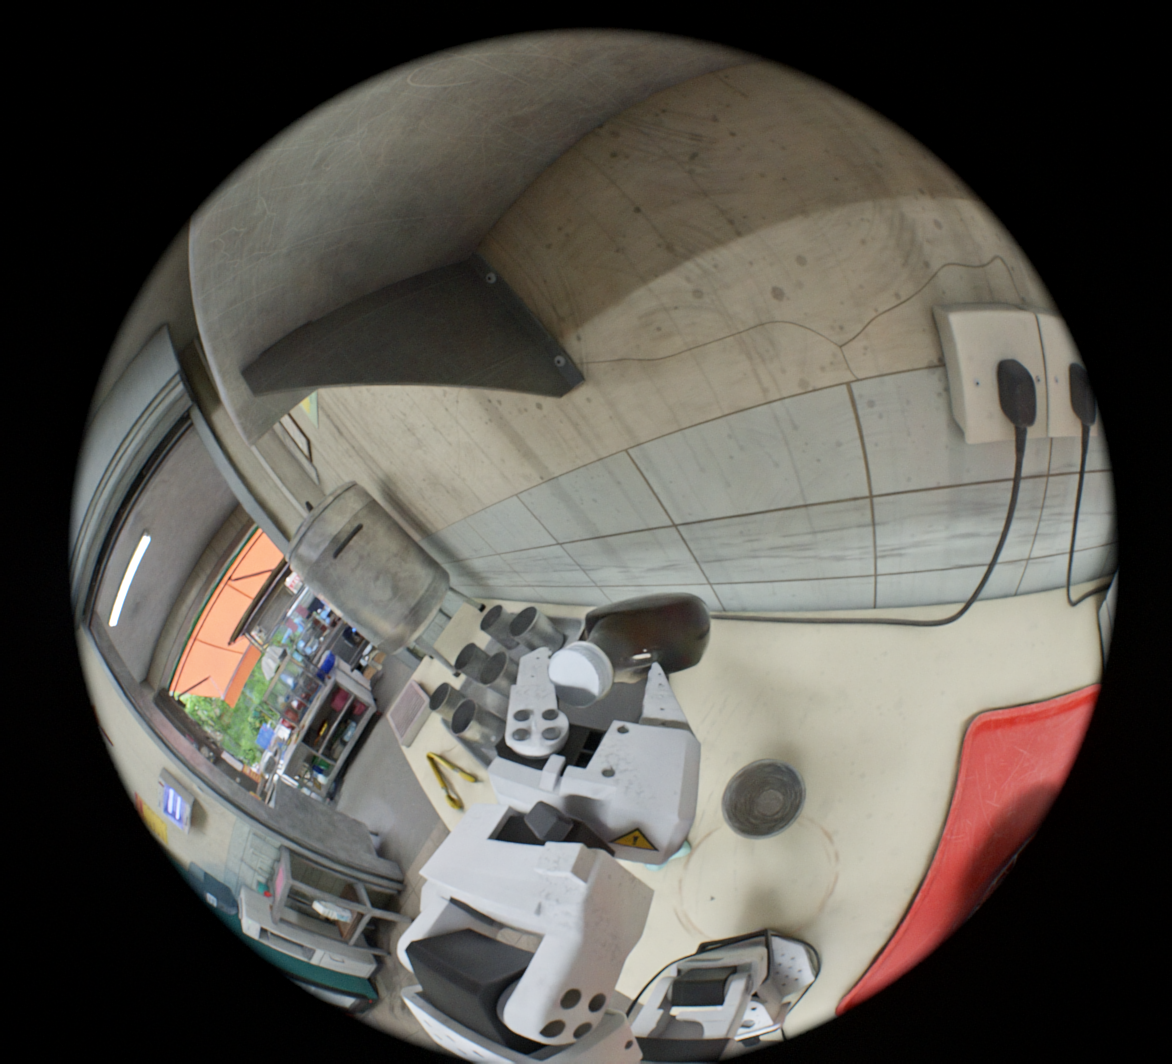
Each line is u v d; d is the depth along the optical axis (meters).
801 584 0.309
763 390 0.191
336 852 0.852
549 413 0.302
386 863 1.086
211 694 2.626
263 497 0.967
